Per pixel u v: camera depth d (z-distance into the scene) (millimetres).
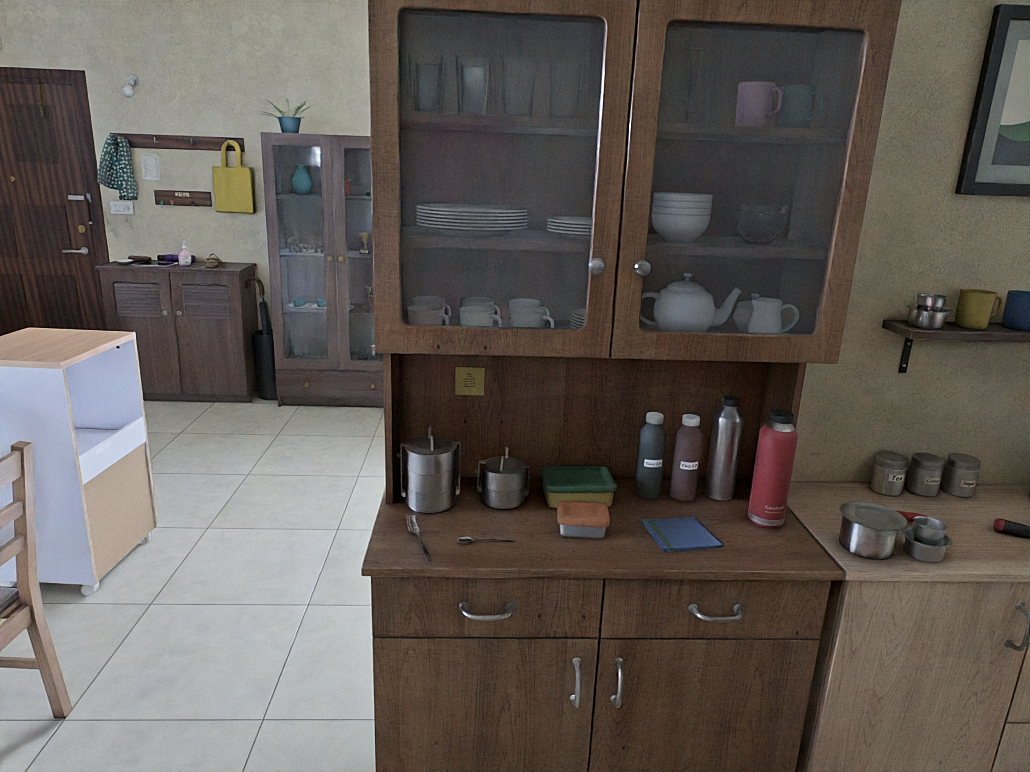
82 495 2632
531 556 1534
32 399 2522
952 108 1696
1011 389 1916
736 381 1866
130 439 2935
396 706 1592
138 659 2436
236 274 4696
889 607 1567
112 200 4862
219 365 4872
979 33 1650
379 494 3709
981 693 1647
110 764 2014
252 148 4800
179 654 2467
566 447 1901
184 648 2498
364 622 2675
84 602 2733
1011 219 1780
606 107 1361
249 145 4794
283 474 3903
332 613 2721
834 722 1654
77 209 4870
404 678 1570
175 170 4821
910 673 1622
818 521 1737
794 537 1656
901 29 1640
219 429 4511
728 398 1773
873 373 1886
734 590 1538
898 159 1726
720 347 1511
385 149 1367
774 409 1671
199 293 4728
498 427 1877
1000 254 1805
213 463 4010
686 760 1670
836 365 1876
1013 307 1764
